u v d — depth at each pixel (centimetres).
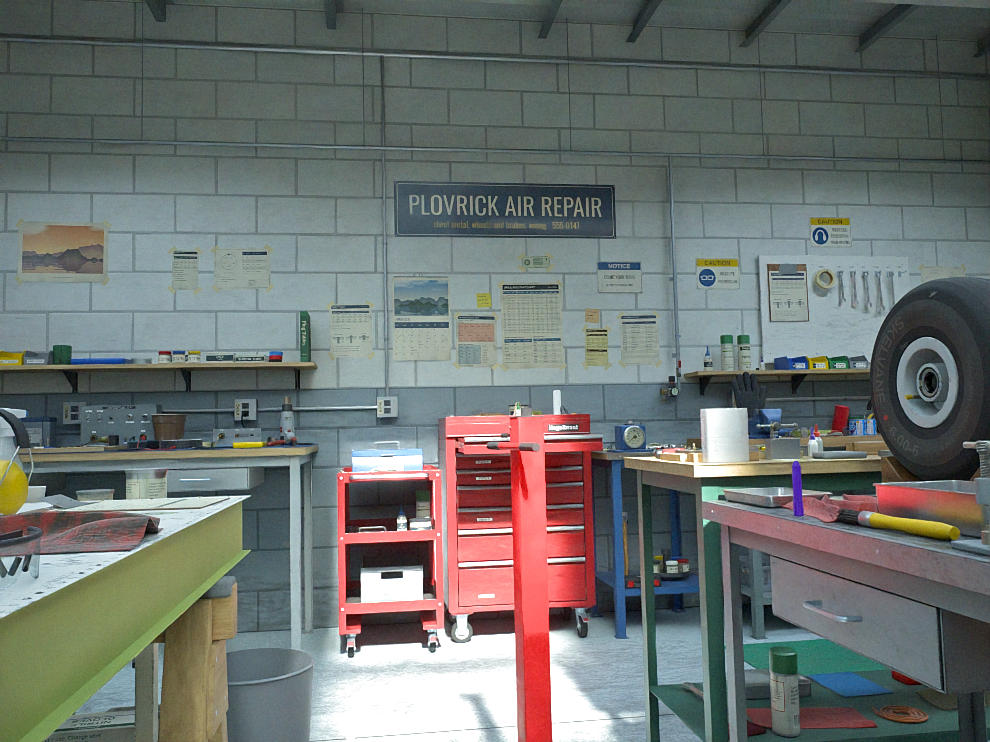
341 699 298.0
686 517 437.3
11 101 405.2
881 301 455.2
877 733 196.2
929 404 174.4
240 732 189.2
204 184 415.2
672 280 445.4
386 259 423.3
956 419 159.3
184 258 411.0
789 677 195.7
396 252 426.1
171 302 408.8
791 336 449.7
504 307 431.7
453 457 373.1
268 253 416.9
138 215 409.6
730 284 449.9
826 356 436.6
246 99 421.2
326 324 418.5
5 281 398.9
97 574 87.5
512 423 196.4
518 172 438.4
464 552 370.9
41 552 94.2
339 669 335.9
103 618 89.2
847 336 454.3
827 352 451.9
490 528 409.7
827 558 139.2
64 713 74.6
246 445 344.0
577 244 440.0
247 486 359.5
